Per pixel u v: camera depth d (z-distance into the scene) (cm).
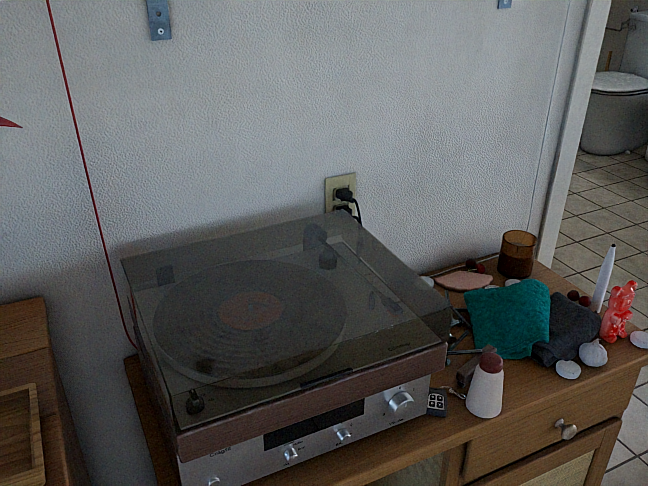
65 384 114.4
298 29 102.4
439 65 118.4
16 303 100.6
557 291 127.6
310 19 102.6
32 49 86.4
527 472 120.3
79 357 113.0
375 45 110.2
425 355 90.0
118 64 92.4
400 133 121.8
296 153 113.4
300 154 113.9
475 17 117.0
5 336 93.1
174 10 92.4
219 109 102.8
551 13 124.7
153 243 108.9
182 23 93.8
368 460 95.7
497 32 120.9
